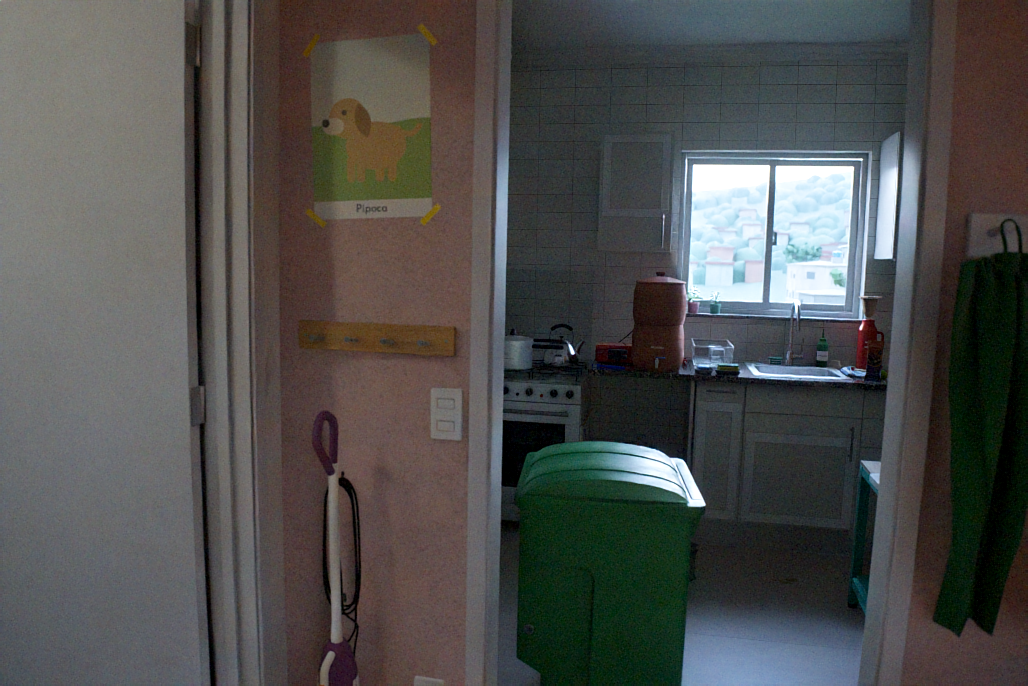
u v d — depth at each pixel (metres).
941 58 1.419
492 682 1.842
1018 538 1.404
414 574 1.786
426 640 1.798
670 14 3.362
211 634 1.931
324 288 1.759
